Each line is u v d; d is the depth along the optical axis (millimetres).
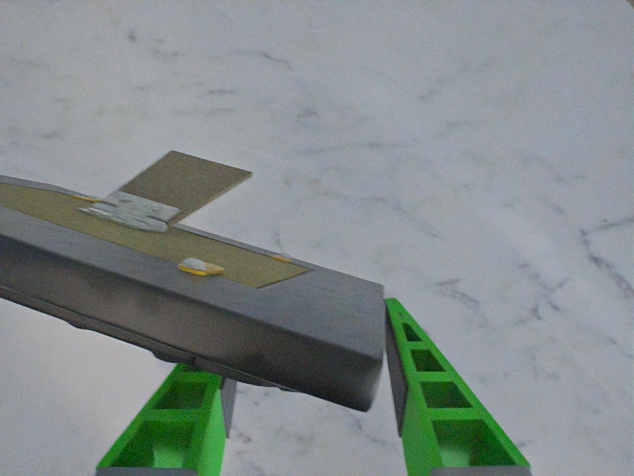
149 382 338
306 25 355
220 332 83
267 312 91
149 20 351
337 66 355
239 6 354
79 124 345
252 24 354
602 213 357
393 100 355
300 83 353
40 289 88
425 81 357
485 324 349
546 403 348
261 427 339
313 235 348
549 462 346
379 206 351
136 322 85
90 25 349
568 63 362
